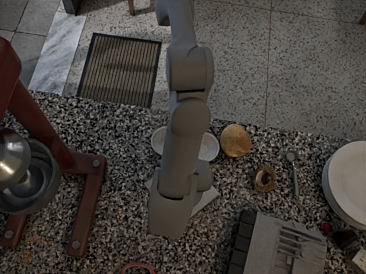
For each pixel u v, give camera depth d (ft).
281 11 7.694
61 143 2.378
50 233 2.584
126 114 3.009
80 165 2.722
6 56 1.426
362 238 2.733
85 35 7.075
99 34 7.089
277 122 6.603
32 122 1.927
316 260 2.573
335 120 6.708
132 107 3.039
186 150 1.887
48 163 2.144
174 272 2.540
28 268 2.482
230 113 6.608
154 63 6.905
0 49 1.398
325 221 2.765
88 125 2.944
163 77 6.816
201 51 1.696
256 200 2.792
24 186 1.964
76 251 2.481
